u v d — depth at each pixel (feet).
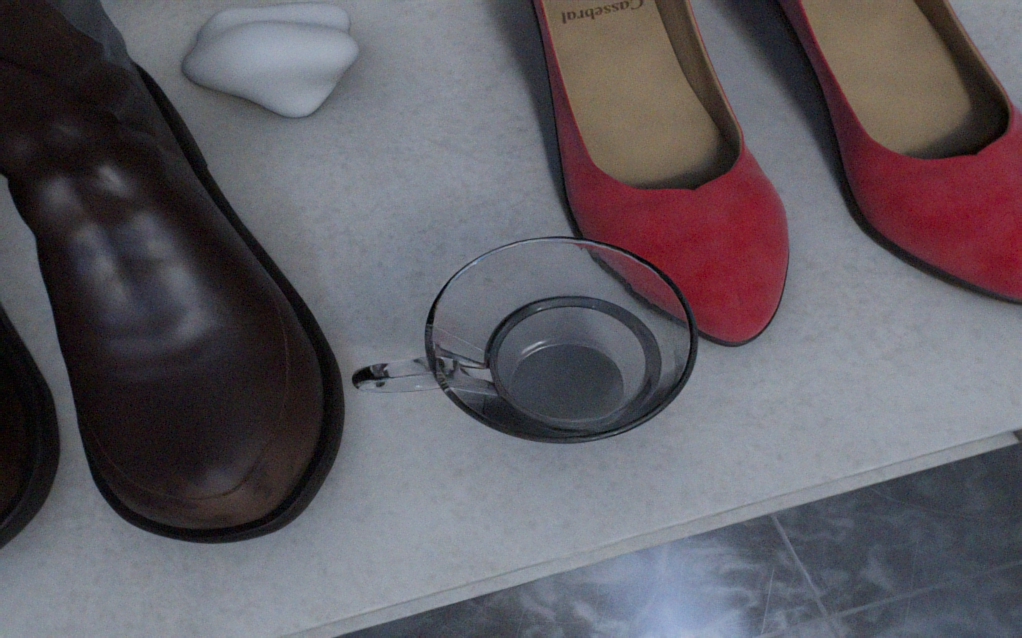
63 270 1.121
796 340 1.307
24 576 1.231
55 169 1.074
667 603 2.479
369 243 1.391
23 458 1.218
